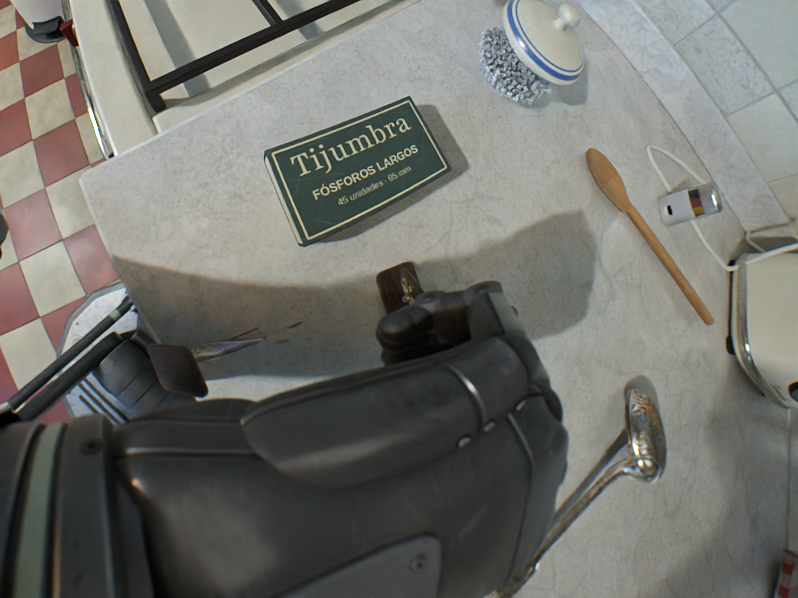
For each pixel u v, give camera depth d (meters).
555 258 0.188
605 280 0.177
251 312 0.147
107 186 0.169
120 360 0.398
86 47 0.248
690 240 0.204
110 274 0.734
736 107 0.236
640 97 0.321
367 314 0.156
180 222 0.169
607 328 0.152
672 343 0.137
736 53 0.226
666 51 0.302
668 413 0.098
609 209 0.219
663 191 0.239
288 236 0.178
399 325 0.082
